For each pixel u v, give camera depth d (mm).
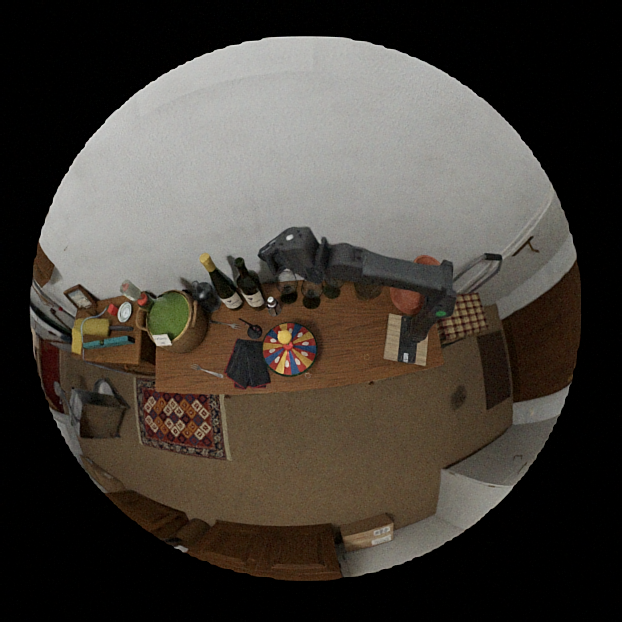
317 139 360
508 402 1269
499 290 1267
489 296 1375
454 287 1189
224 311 852
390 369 767
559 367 661
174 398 1360
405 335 763
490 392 1330
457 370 1431
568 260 518
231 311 852
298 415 1352
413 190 499
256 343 769
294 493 1127
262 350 686
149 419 1276
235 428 1308
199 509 1001
